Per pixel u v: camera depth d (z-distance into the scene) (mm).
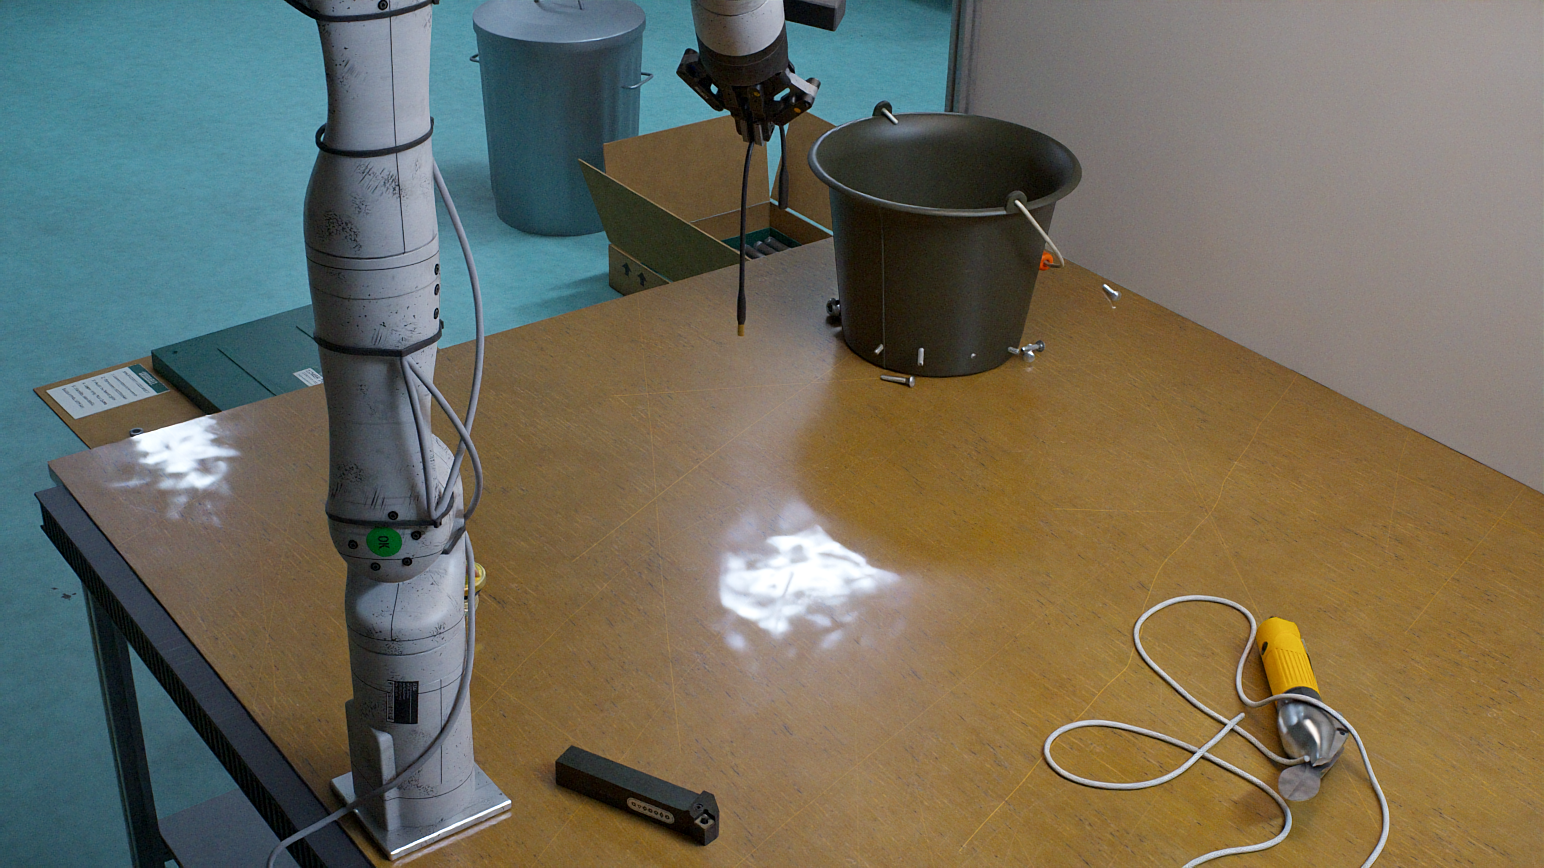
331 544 1937
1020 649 1817
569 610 1850
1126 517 2029
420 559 1424
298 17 5781
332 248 1302
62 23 5665
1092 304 2480
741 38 1546
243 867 2264
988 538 1985
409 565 1422
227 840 2304
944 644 1820
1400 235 2153
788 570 1922
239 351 3796
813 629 1835
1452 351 2141
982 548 1968
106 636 2147
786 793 1626
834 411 2211
